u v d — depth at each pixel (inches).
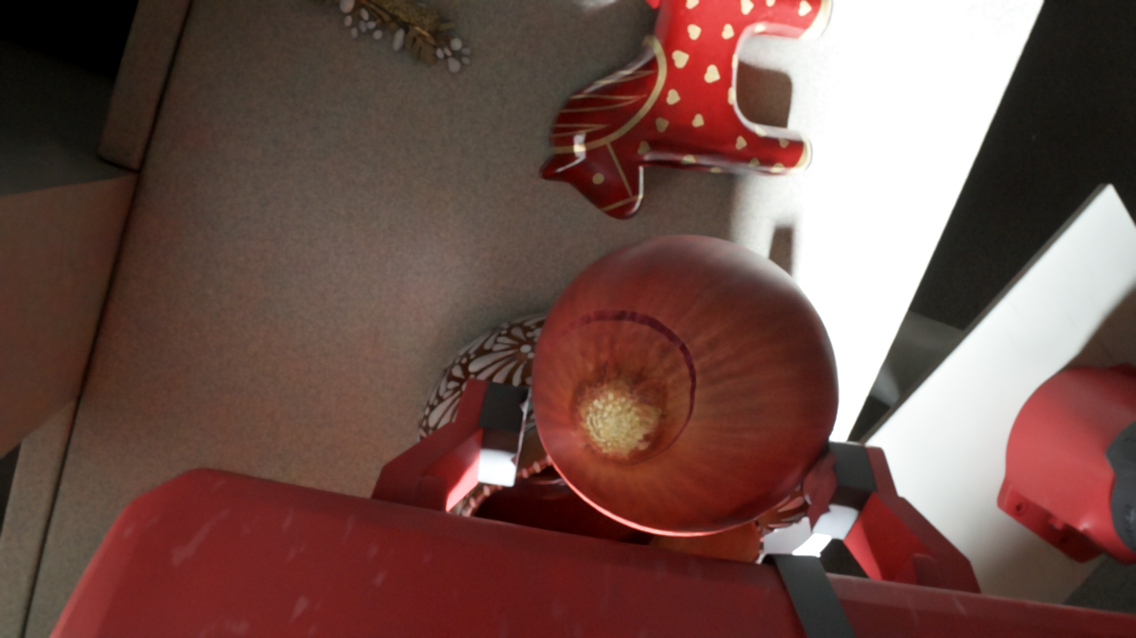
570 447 5.86
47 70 23.77
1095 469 23.24
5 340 9.56
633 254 6.33
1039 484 25.22
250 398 13.98
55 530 13.79
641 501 5.93
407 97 13.23
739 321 5.70
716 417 5.50
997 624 5.03
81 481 13.67
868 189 15.66
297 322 13.82
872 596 5.10
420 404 14.75
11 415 10.53
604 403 5.37
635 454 5.42
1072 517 24.03
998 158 57.34
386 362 14.38
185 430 13.86
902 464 25.48
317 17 12.56
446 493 5.66
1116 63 57.55
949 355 24.85
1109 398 24.33
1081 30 56.08
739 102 14.57
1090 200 24.70
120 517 4.71
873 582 5.24
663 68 12.46
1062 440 24.49
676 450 5.49
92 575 4.34
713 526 6.23
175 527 4.67
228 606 4.33
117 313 13.06
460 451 6.16
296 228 13.39
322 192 13.33
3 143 10.85
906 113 15.40
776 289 6.06
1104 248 25.09
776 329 5.79
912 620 4.97
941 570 5.74
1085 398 24.71
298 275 13.61
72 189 10.13
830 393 6.11
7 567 13.76
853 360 16.66
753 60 14.41
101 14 31.36
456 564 4.82
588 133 12.55
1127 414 23.41
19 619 14.07
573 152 12.70
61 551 13.91
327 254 13.63
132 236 12.79
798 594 4.96
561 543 5.10
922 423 25.22
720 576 5.06
